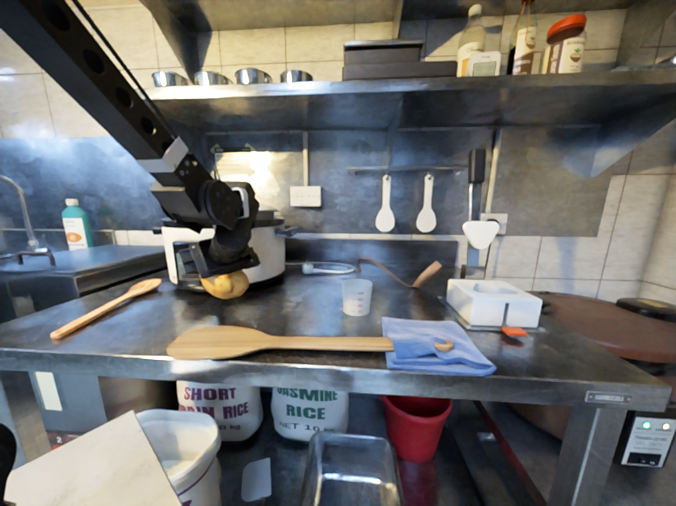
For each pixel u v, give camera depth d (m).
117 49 0.928
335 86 0.629
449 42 0.837
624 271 0.947
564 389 0.327
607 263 0.946
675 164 0.856
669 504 0.514
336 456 0.795
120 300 0.560
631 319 0.618
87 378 0.681
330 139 0.933
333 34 0.860
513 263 0.975
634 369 0.348
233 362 0.362
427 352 0.352
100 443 0.298
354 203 0.976
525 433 0.675
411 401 1.007
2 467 0.133
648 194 0.885
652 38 0.790
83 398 0.697
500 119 0.811
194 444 0.713
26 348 0.393
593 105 0.698
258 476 0.799
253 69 0.681
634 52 0.756
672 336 0.556
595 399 0.325
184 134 0.876
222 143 0.969
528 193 0.916
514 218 0.939
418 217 0.891
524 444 0.644
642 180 0.877
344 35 0.858
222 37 0.890
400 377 0.343
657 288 0.899
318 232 1.012
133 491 0.248
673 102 0.661
